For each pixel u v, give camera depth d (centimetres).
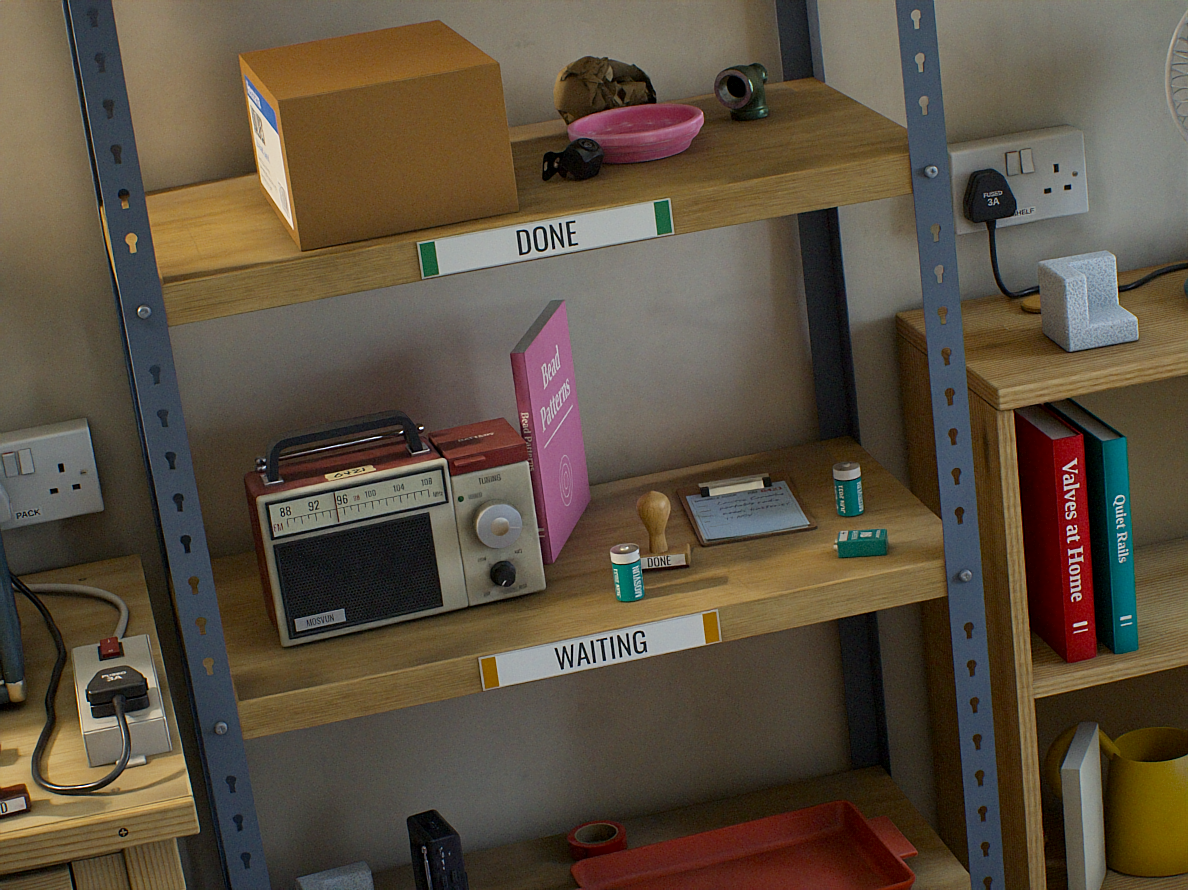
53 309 263.4
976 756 254.6
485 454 246.5
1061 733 285.7
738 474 276.3
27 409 265.8
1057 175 277.8
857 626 290.3
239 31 259.4
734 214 233.7
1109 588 267.2
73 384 266.1
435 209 230.9
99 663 235.8
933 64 233.3
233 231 239.5
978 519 266.6
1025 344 265.7
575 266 273.8
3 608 232.6
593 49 267.5
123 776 220.7
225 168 263.0
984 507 264.0
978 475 264.0
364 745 284.3
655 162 244.0
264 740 281.7
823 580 247.0
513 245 230.0
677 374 279.6
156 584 274.1
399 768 285.9
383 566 246.6
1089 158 282.5
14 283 261.8
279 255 229.2
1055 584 267.7
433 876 267.1
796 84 268.4
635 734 290.8
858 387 284.5
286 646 246.6
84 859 218.2
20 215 260.0
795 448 281.5
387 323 271.3
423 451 247.3
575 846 282.6
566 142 256.3
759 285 278.7
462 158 230.2
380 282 228.6
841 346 280.2
